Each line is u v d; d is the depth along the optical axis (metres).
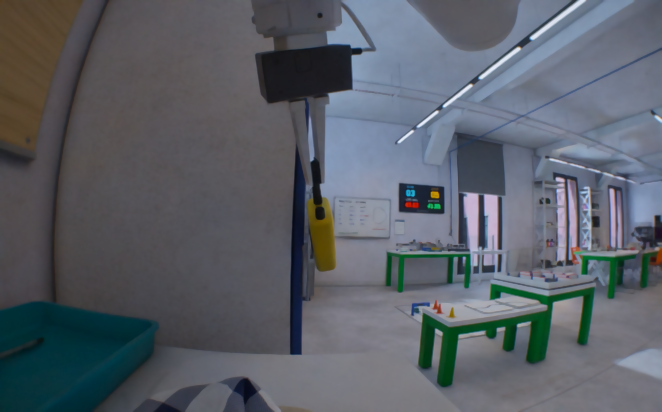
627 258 3.416
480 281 5.710
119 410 0.169
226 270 0.421
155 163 0.411
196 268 0.413
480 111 4.161
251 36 0.446
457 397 1.550
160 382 0.233
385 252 5.920
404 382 0.276
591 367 1.522
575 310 3.078
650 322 1.973
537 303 1.924
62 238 0.374
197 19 0.432
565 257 6.276
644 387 1.003
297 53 0.266
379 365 0.323
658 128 3.675
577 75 3.092
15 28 0.195
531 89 3.851
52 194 0.370
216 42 0.436
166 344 0.397
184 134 0.421
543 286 1.966
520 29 2.554
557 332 2.419
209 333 0.410
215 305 0.415
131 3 0.410
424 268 6.038
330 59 0.281
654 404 0.802
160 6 0.421
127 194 0.400
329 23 0.245
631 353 1.500
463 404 1.457
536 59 2.843
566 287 1.936
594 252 4.013
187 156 0.420
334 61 0.284
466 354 2.233
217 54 0.435
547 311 1.869
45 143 0.338
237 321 0.418
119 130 0.402
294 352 0.439
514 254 6.347
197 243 0.416
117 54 0.404
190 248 0.414
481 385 1.659
